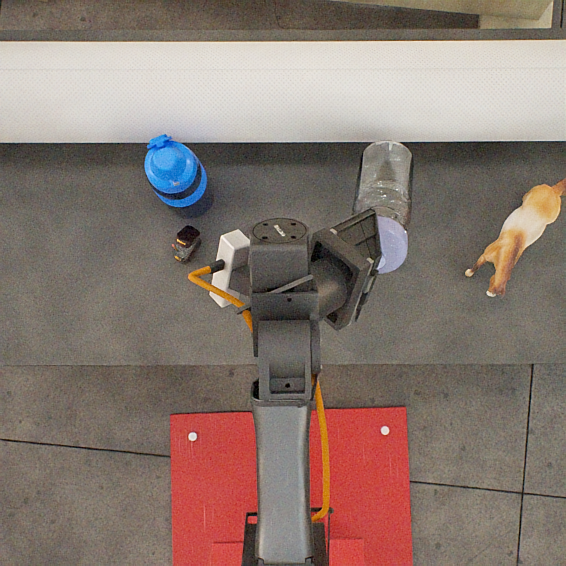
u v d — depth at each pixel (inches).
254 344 32.79
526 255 49.39
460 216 49.56
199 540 70.90
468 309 49.16
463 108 43.84
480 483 71.73
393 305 49.18
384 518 71.03
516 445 71.96
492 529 71.45
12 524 71.48
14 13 74.71
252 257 31.41
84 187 49.68
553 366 72.45
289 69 43.47
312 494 71.17
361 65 43.56
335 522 71.01
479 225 49.52
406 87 43.47
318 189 49.68
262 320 32.19
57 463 71.85
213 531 70.95
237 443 71.48
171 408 72.18
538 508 71.58
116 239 49.46
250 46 44.37
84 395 72.26
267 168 49.77
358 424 71.60
